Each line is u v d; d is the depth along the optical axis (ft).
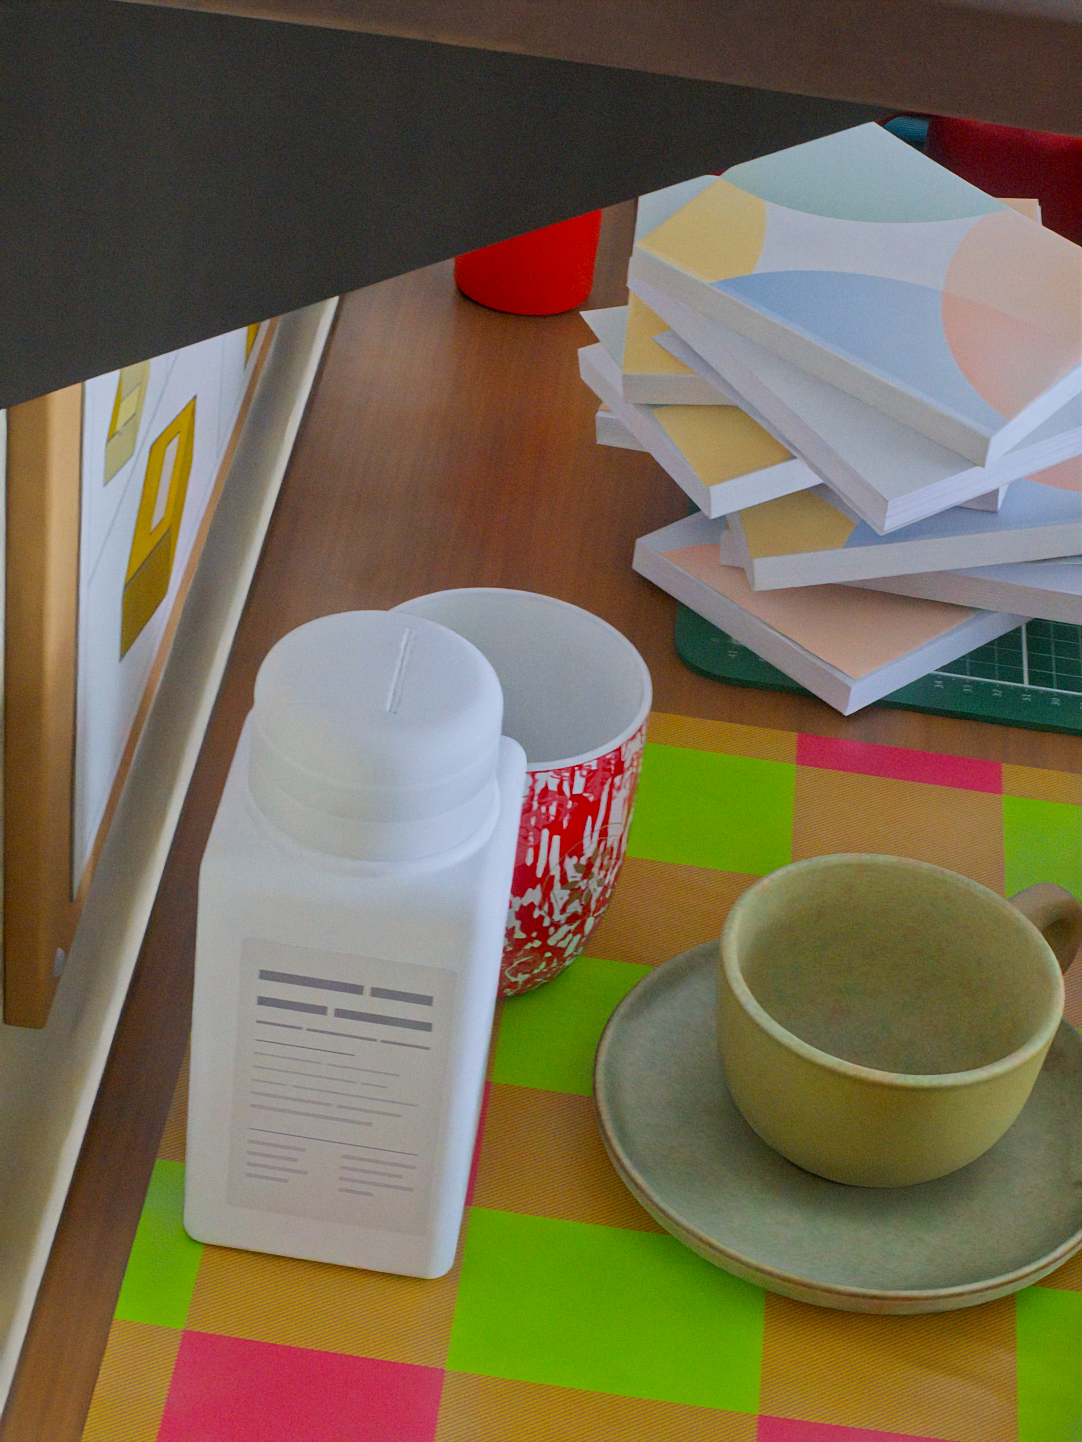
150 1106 2.822
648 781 3.274
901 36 1.323
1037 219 3.514
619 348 3.448
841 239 3.316
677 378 3.344
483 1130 2.841
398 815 2.410
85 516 2.479
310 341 4.373
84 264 1.685
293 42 1.595
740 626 3.466
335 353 3.894
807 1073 2.648
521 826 2.810
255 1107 2.576
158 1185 2.742
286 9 1.343
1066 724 3.423
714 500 3.284
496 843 2.493
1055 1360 2.690
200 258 1.676
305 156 1.634
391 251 1.663
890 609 3.476
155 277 1.686
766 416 3.230
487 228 1.649
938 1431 2.612
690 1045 2.919
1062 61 1.322
